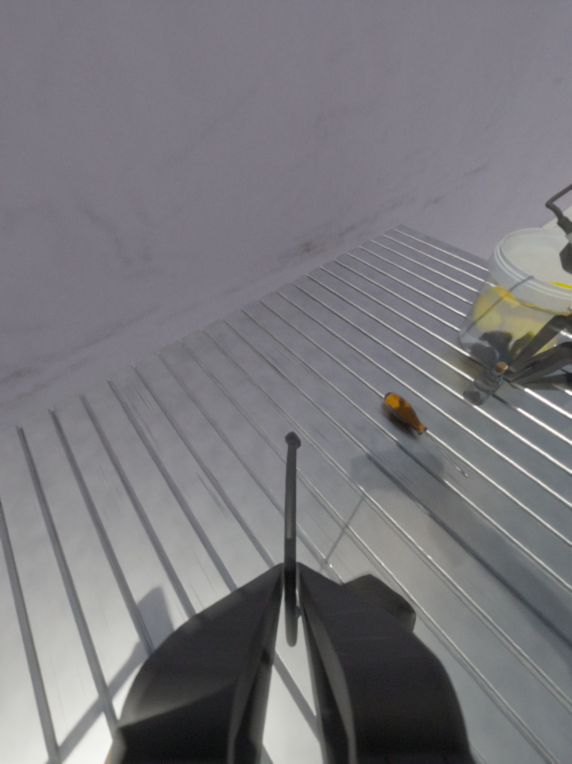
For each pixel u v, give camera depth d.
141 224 0.549
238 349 0.643
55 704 0.323
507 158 1.347
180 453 0.498
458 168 1.133
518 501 0.442
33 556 0.410
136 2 0.384
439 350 0.631
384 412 0.540
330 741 0.070
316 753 0.299
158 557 0.407
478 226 1.632
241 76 0.507
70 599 0.381
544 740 0.302
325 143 0.693
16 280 0.482
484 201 1.477
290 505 0.120
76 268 0.526
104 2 0.368
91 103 0.414
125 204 0.513
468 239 1.656
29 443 0.515
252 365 0.614
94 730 0.311
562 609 0.365
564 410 0.536
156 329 0.710
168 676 0.052
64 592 0.384
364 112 0.709
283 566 0.121
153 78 0.439
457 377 0.586
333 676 0.060
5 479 0.476
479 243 1.816
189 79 0.466
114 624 0.364
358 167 0.804
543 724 0.308
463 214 1.414
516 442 0.500
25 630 0.366
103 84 0.410
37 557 0.409
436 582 0.384
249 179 0.629
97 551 0.412
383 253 0.868
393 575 0.389
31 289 0.502
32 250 0.471
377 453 0.492
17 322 0.519
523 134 1.303
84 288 0.554
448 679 0.052
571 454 0.485
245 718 0.074
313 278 0.799
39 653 0.349
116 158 0.468
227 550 0.410
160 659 0.056
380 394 0.566
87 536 0.424
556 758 0.294
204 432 0.522
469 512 0.434
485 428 0.517
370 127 0.748
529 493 0.449
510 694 0.322
